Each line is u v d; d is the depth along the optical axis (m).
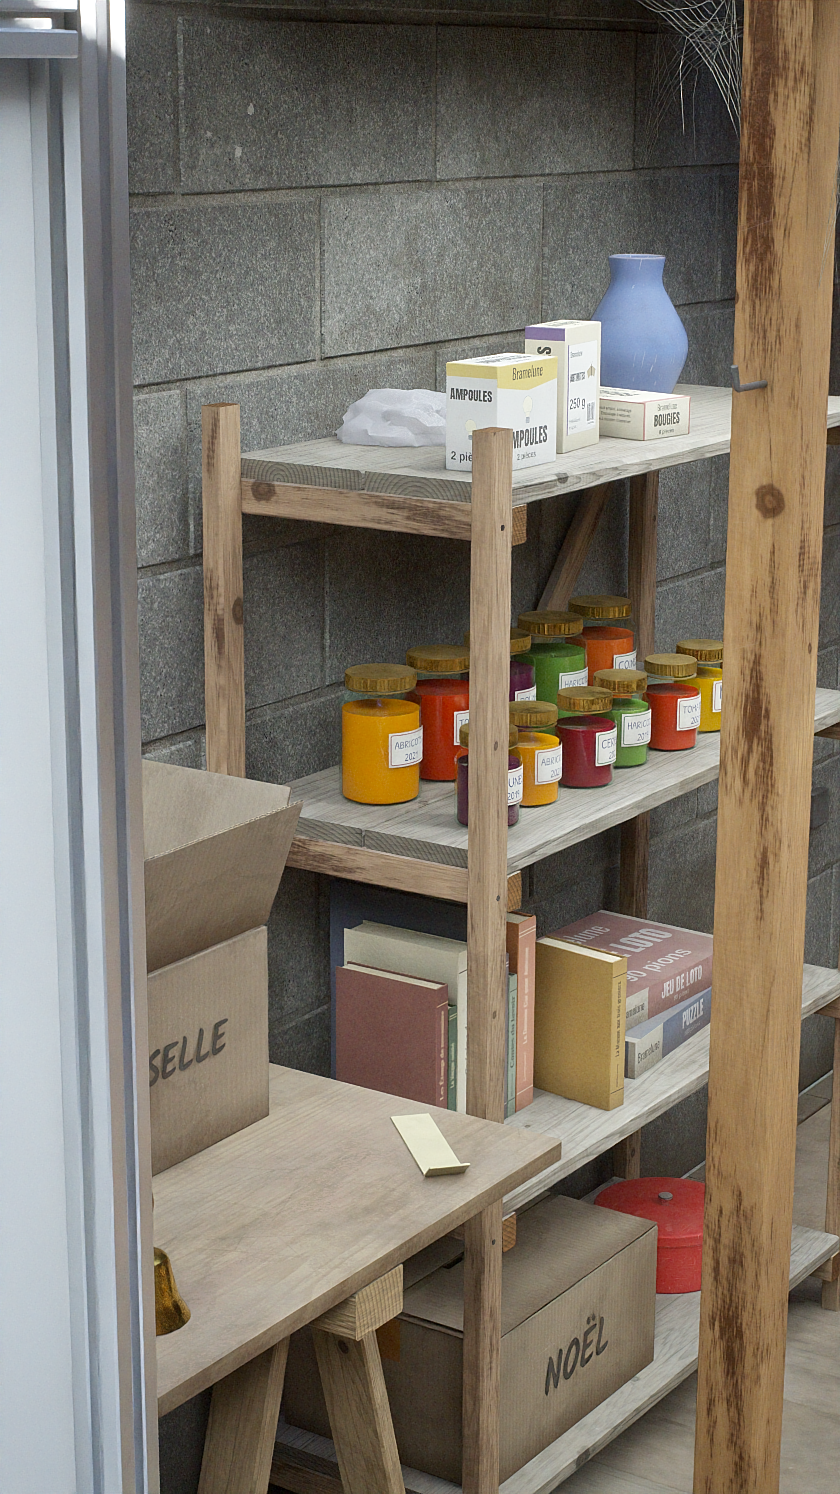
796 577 2.486
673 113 3.665
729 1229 2.670
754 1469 2.720
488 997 2.780
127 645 1.545
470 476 2.737
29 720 1.543
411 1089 2.978
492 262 3.331
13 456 1.498
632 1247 3.247
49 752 1.562
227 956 2.393
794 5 2.351
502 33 3.274
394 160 3.119
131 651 1.549
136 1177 1.630
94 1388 1.665
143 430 2.804
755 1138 2.629
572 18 3.412
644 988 3.271
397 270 3.157
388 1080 2.994
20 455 1.503
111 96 1.463
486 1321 2.880
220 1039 2.404
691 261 3.775
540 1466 3.094
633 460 2.881
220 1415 2.219
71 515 1.523
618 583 3.732
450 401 2.761
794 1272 3.600
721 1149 2.655
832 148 2.418
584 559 3.578
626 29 3.536
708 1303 2.704
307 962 3.214
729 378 3.926
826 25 2.371
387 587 3.241
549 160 3.411
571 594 3.625
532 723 2.935
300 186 2.974
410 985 2.947
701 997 3.382
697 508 3.902
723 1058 2.630
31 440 1.509
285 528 3.045
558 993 3.144
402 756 2.948
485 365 2.728
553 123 3.406
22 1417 1.633
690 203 3.748
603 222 3.550
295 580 3.075
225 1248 2.206
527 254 3.398
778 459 2.456
